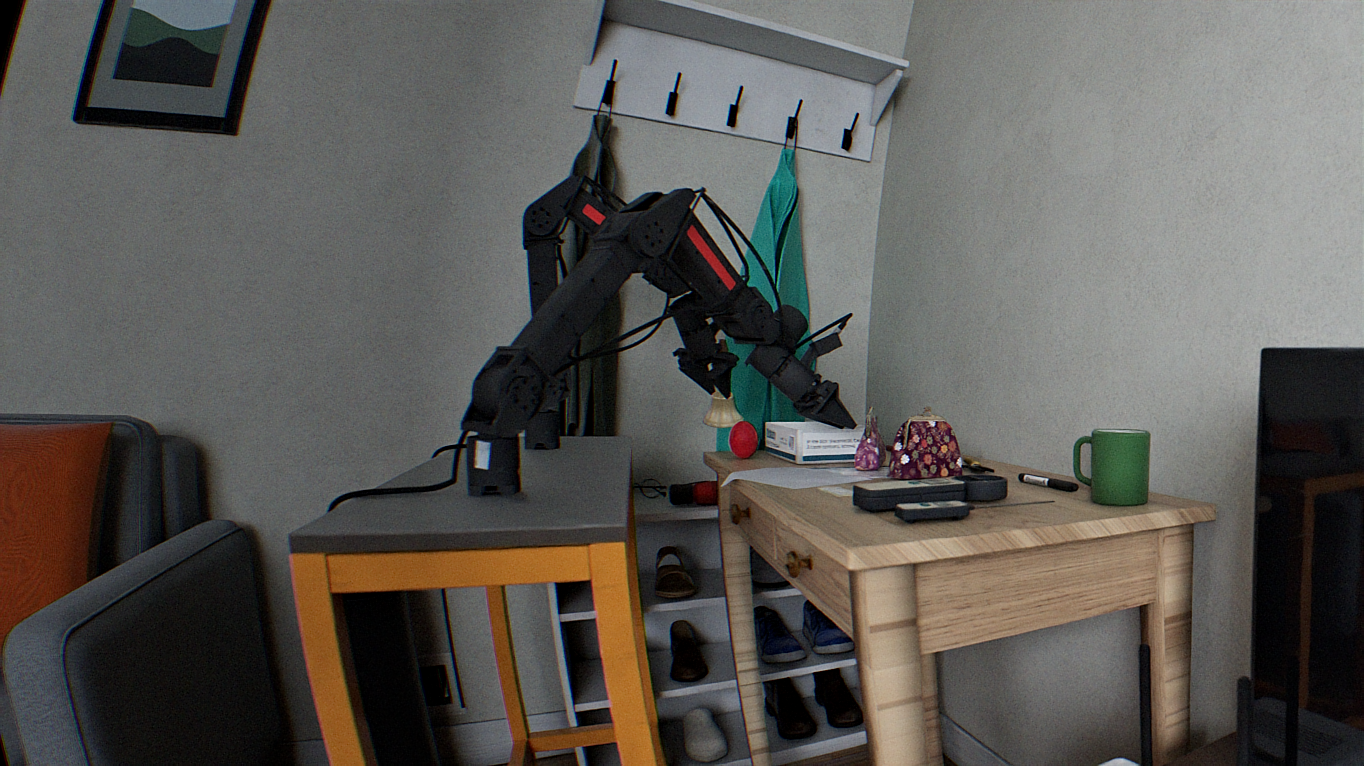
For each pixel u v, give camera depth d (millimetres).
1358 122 891
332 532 243
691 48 1251
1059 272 1236
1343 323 900
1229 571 1000
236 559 399
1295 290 941
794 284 1520
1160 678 950
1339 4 910
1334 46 913
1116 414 1138
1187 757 802
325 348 627
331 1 510
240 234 434
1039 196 1283
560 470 625
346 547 251
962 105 1497
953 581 701
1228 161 1012
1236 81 1009
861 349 1749
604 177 1112
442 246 839
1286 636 679
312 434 605
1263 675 695
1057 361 1232
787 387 959
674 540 1306
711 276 786
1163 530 941
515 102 931
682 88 1252
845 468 1040
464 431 462
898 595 633
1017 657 1318
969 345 1419
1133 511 890
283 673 497
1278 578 684
